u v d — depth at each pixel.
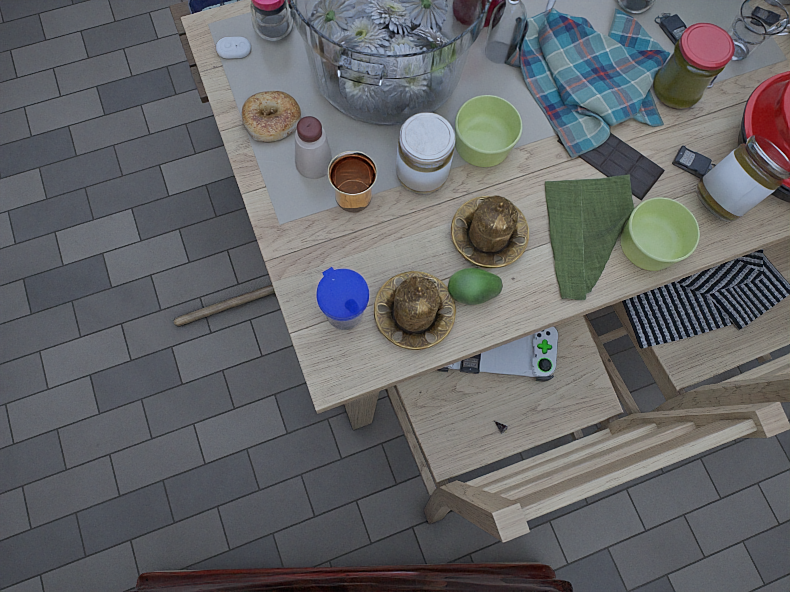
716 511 1.664
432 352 1.029
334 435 1.692
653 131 1.170
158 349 1.748
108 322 1.767
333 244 1.081
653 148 1.159
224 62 1.184
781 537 1.650
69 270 1.809
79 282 1.799
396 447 1.688
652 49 1.214
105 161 1.918
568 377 1.300
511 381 1.294
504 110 1.127
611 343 1.795
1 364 1.722
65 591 1.557
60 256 1.821
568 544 1.628
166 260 1.828
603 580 1.604
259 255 1.842
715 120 1.181
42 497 1.622
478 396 1.282
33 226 1.847
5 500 1.617
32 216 1.856
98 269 1.813
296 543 1.608
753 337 1.339
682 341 1.331
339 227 1.091
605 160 1.141
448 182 1.124
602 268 1.078
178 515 1.619
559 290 1.069
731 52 1.073
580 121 1.158
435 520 1.580
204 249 1.842
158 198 1.886
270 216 1.093
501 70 1.199
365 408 1.420
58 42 2.042
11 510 1.610
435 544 1.618
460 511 1.031
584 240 1.092
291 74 1.181
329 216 1.097
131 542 1.596
